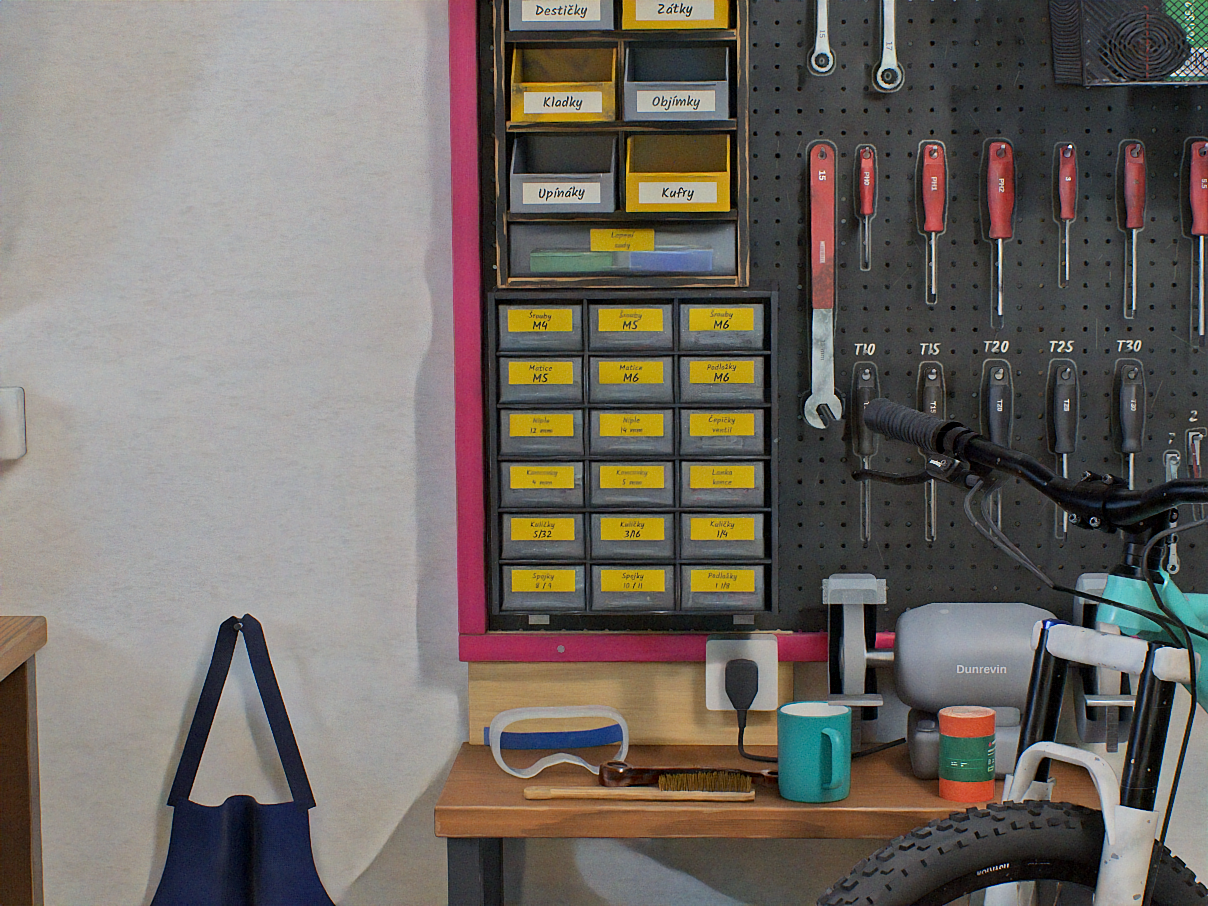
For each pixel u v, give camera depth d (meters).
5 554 3.617
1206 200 3.421
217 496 3.595
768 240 3.500
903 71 3.467
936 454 2.826
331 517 3.591
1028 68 3.460
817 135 3.482
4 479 3.605
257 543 3.599
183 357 3.575
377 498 3.585
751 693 3.497
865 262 3.461
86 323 3.576
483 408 3.536
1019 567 3.535
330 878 3.648
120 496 3.601
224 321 3.567
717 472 3.377
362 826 3.638
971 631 3.386
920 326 3.504
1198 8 3.326
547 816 3.292
